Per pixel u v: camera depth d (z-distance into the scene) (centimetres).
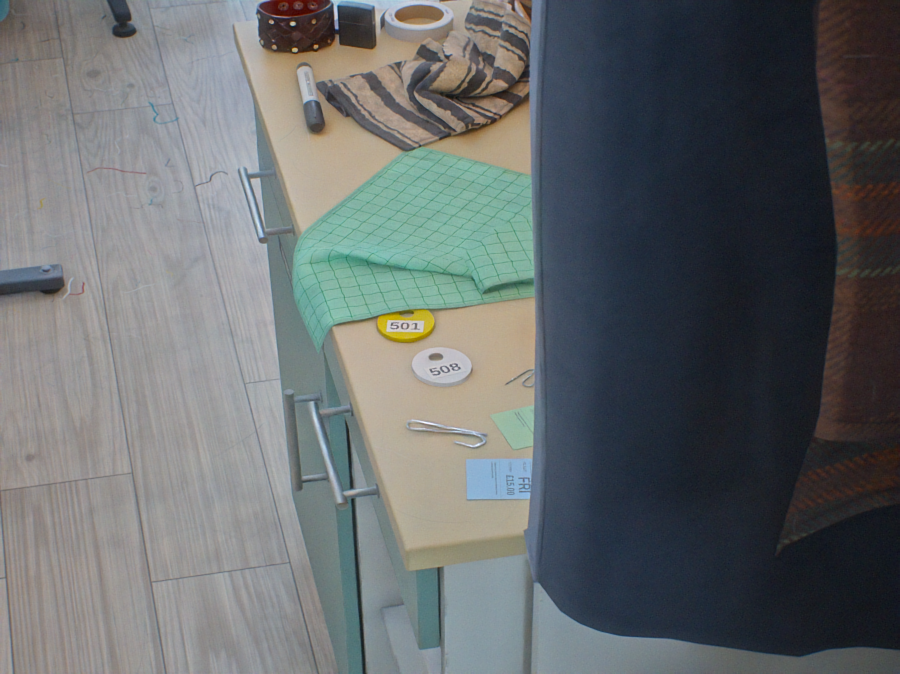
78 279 317.5
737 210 90.7
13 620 253.1
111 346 302.2
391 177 182.9
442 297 166.6
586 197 88.3
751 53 84.5
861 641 117.1
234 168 345.5
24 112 363.1
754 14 83.1
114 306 311.1
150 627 251.8
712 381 98.8
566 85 86.0
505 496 145.4
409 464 148.6
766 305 95.2
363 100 192.2
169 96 367.4
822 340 96.7
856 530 109.2
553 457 104.7
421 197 179.9
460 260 170.3
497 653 153.4
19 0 401.6
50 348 302.0
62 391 293.0
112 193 339.2
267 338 303.4
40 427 286.0
